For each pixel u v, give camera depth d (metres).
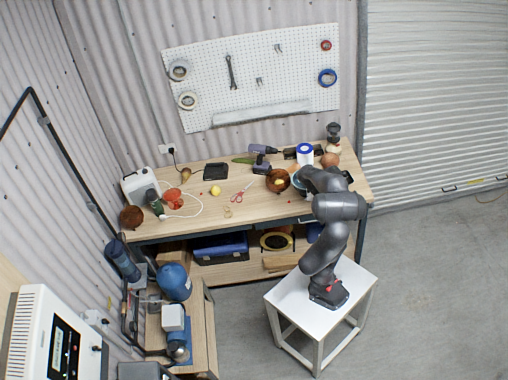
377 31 2.029
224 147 2.608
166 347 2.237
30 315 0.986
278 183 2.281
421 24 2.010
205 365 2.131
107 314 1.873
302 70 2.209
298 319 1.855
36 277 1.295
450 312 2.502
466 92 2.405
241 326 2.704
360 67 2.200
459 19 1.969
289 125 2.531
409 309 2.592
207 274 2.851
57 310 1.106
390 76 2.266
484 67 2.251
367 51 2.103
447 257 2.835
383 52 2.136
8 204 1.200
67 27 1.817
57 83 1.741
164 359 2.179
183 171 2.501
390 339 2.458
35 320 0.975
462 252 2.838
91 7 1.768
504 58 2.195
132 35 1.951
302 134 2.599
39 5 1.504
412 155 2.810
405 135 2.655
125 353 1.973
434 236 2.997
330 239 1.471
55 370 0.975
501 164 3.003
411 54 2.163
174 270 2.289
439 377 2.174
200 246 2.816
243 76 2.200
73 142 1.864
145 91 2.215
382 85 2.317
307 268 1.644
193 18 1.919
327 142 2.616
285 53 2.116
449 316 2.482
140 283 2.155
